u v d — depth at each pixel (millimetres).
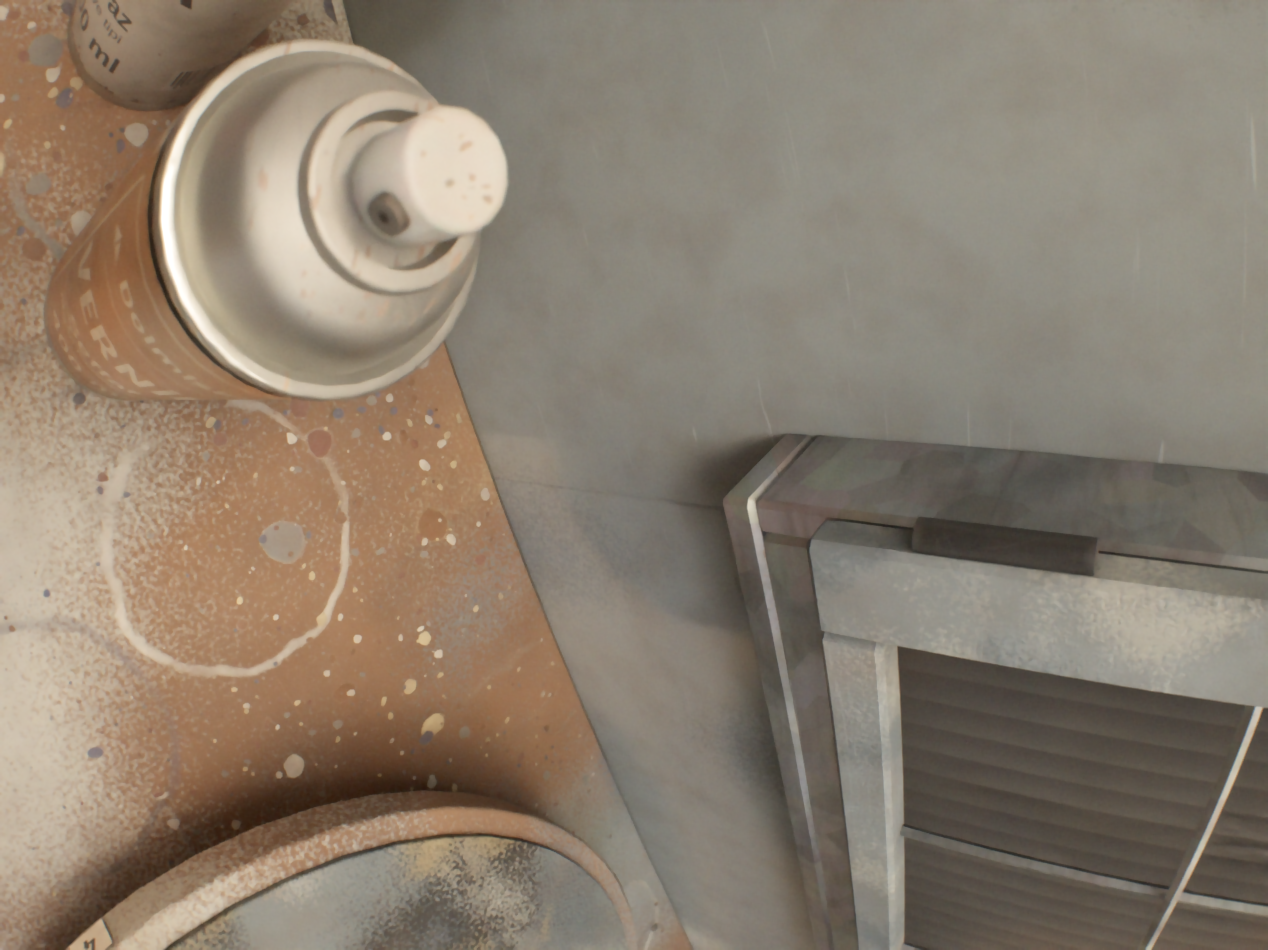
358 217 101
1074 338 181
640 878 507
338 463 294
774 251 221
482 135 96
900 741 225
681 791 433
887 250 200
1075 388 187
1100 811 219
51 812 193
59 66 172
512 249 283
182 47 163
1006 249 180
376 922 233
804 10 174
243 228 91
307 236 94
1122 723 204
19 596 188
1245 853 191
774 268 224
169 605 236
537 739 408
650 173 230
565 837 322
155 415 227
